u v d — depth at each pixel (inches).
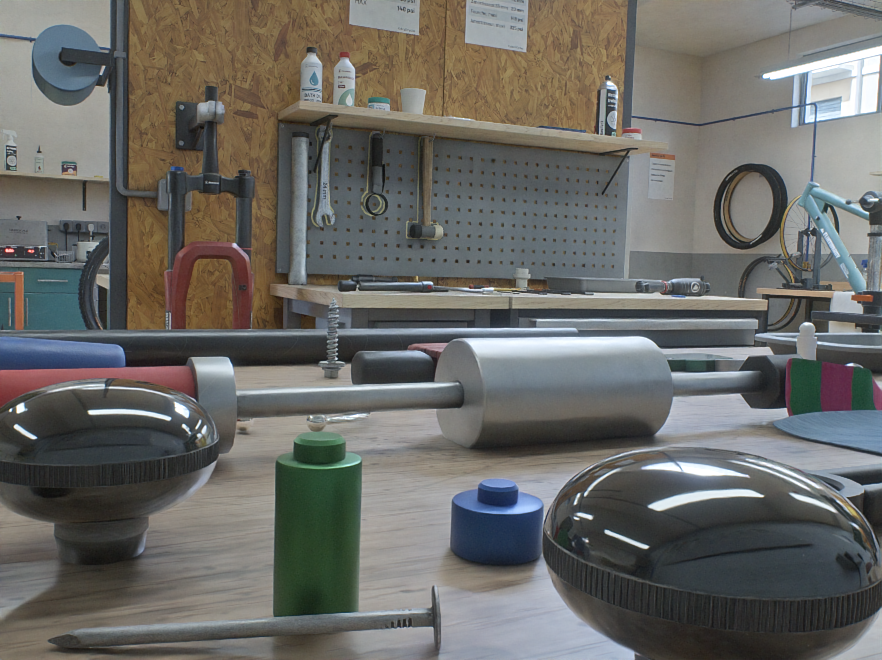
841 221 261.44
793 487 4.71
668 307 83.36
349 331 21.87
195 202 86.68
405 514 8.84
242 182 78.03
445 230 98.27
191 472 6.96
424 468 10.86
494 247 101.22
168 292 76.22
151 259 85.28
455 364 12.48
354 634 5.96
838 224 256.91
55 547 7.52
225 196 87.93
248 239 78.88
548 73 103.35
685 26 276.98
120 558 7.17
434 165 97.03
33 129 222.04
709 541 4.33
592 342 13.04
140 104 83.70
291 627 5.66
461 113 98.76
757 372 14.88
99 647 5.64
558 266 105.31
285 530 5.97
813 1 201.88
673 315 84.31
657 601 4.34
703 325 84.33
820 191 147.99
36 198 223.61
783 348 24.98
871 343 27.85
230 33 86.86
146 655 5.55
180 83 85.15
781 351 25.10
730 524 4.38
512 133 93.57
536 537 7.55
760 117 290.39
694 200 318.95
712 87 310.81
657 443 12.90
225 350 20.33
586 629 6.16
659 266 314.27
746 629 4.21
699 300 84.99
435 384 12.17
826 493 4.77
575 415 12.41
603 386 12.56
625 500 4.70
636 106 304.15
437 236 95.98
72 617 6.09
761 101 289.97
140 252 84.78
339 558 5.98
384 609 6.40
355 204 93.32
